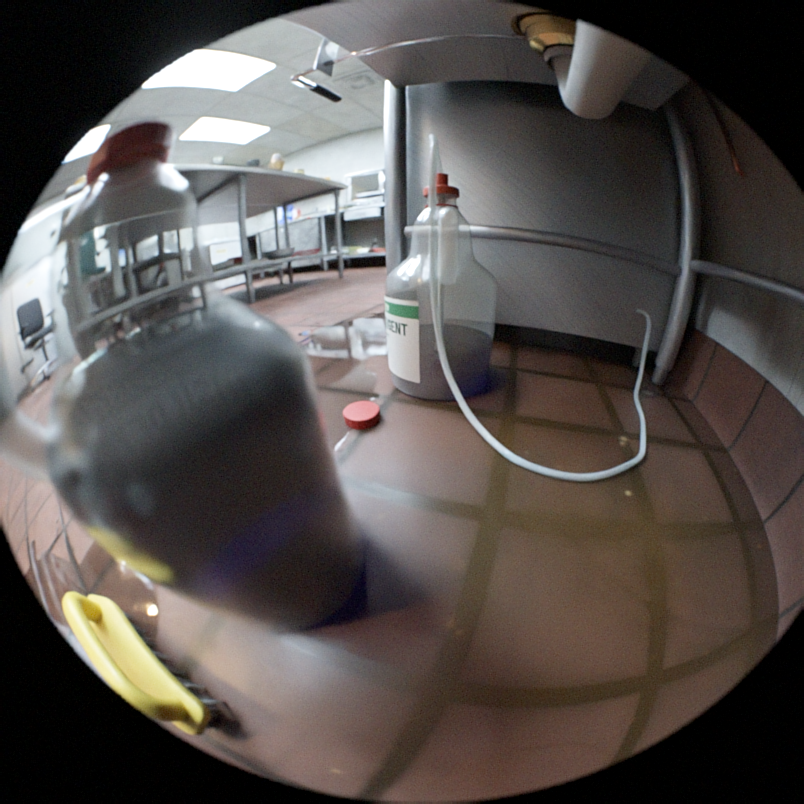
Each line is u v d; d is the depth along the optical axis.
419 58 0.120
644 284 0.370
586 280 0.413
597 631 0.107
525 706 0.066
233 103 0.814
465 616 0.137
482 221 0.413
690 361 0.381
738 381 0.231
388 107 0.260
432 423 0.331
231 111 0.956
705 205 0.214
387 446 0.295
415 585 0.160
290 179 1.163
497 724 0.055
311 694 0.074
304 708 0.061
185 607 0.105
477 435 0.310
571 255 0.397
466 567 0.172
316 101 1.360
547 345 0.582
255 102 0.977
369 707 0.071
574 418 0.334
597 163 0.267
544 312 0.476
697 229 0.225
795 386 0.102
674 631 0.077
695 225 0.222
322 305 1.016
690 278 0.284
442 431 0.318
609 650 0.089
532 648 0.108
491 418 0.338
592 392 0.395
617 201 0.300
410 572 0.170
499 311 0.505
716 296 0.278
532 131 0.268
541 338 0.625
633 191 0.273
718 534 0.138
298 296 1.323
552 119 0.234
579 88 0.062
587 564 0.160
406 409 0.358
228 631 0.102
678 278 0.307
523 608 0.137
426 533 0.201
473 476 0.255
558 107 0.208
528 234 0.367
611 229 0.338
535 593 0.147
